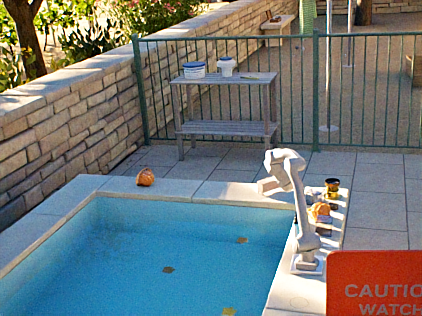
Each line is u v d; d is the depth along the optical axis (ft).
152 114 19.236
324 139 17.816
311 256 7.597
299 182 7.498
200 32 23.836
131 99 17.795
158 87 19.674
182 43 21.795
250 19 33.117
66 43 25.957
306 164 15.866
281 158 7.944
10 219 12.058
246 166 16.061
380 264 3.363
